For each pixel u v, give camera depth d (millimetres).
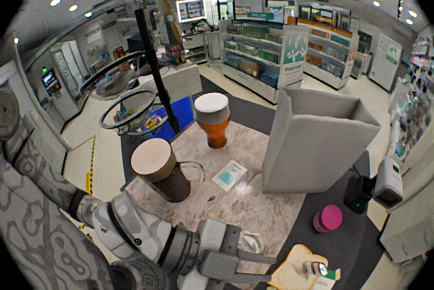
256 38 1816
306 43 1651
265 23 1756
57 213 136
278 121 259
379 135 1572
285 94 211
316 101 229
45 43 1130
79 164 1714
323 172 247
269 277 143
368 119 172
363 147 182
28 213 60
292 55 1675
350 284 466
